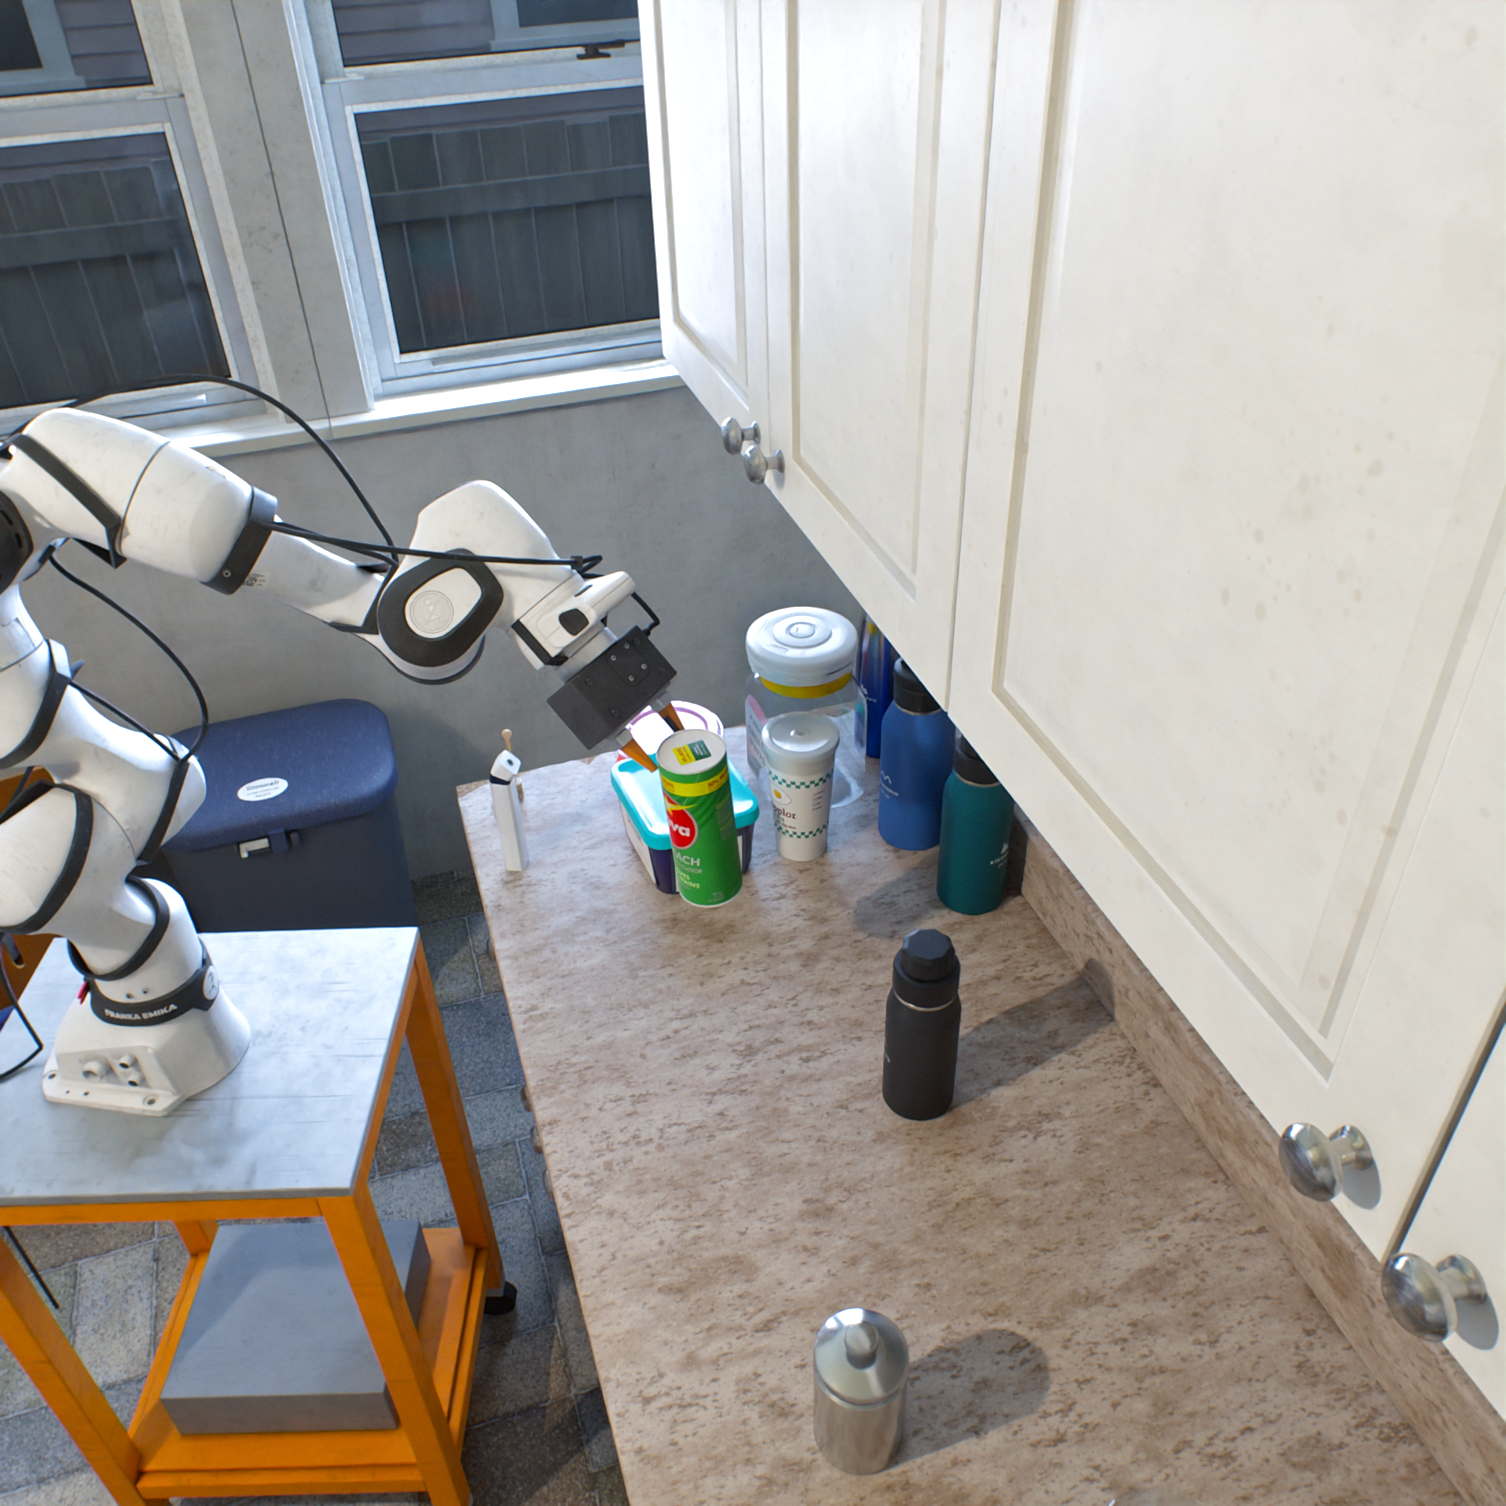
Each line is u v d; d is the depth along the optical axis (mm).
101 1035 1447
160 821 1343
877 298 897
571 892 1655
